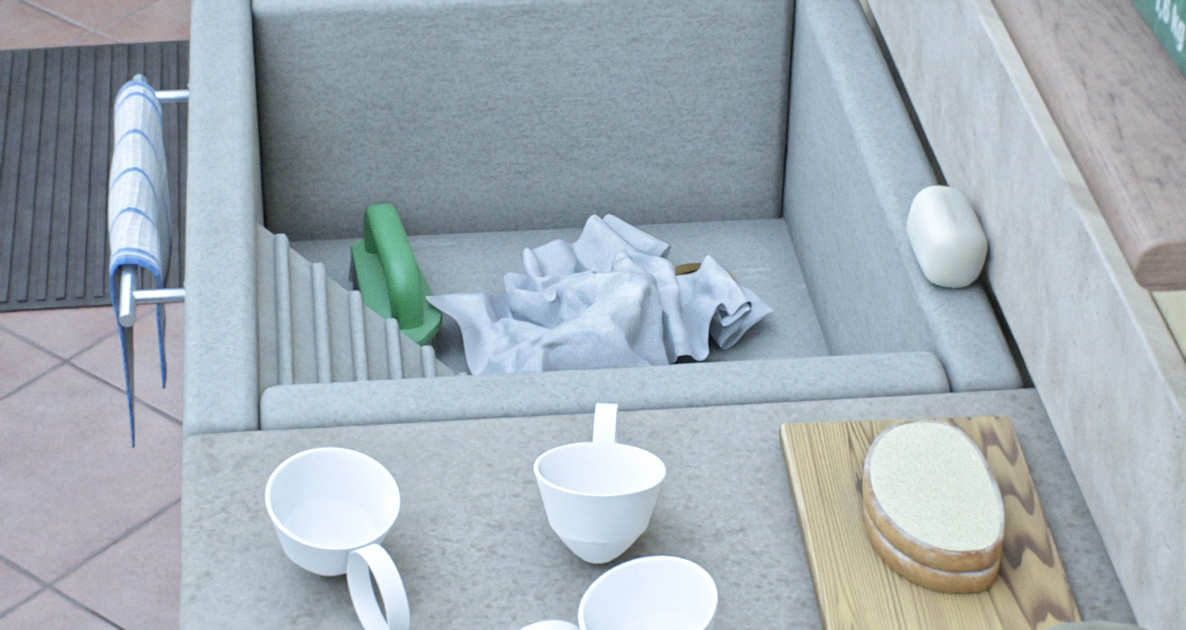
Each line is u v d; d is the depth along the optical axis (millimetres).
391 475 1690
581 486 1637
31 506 3036
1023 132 1777
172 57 3912
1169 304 1560
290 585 1598
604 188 2356
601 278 2151
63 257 3458
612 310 2120
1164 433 1511
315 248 2340
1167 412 1503
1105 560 1630
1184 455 1477
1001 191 1841
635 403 1764
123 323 1938
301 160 2306
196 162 2010
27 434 3150
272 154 2299
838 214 2149
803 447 1697
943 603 1571
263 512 1656
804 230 2300
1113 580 1614
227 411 1744
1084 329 1659
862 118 2081
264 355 1857
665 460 1708
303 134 2292
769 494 1680
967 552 1566
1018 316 1813
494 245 2349
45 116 3768
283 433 1725
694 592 1520
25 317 3355
